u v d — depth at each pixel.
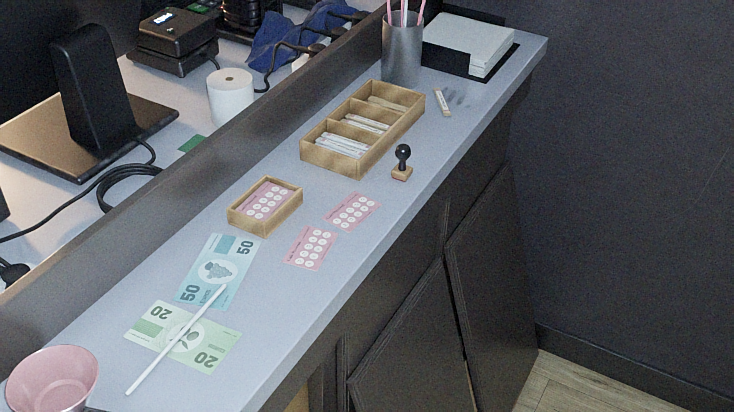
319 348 1.049
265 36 1.506
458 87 1.403
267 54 1.434
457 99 1.369
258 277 0.999
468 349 1.671
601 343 2.003
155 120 1.257
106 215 0.941
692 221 1.653
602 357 2.014
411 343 1.414
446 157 1.224
